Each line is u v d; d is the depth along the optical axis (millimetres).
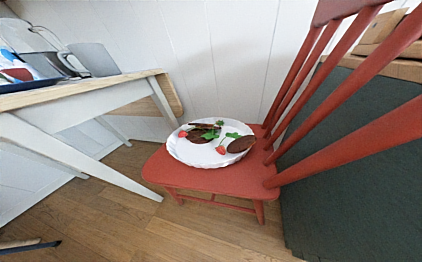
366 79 114
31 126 229
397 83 157
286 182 195
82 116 304
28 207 696
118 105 382
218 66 472
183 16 382
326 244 245
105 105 349
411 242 127
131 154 1016
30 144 230
